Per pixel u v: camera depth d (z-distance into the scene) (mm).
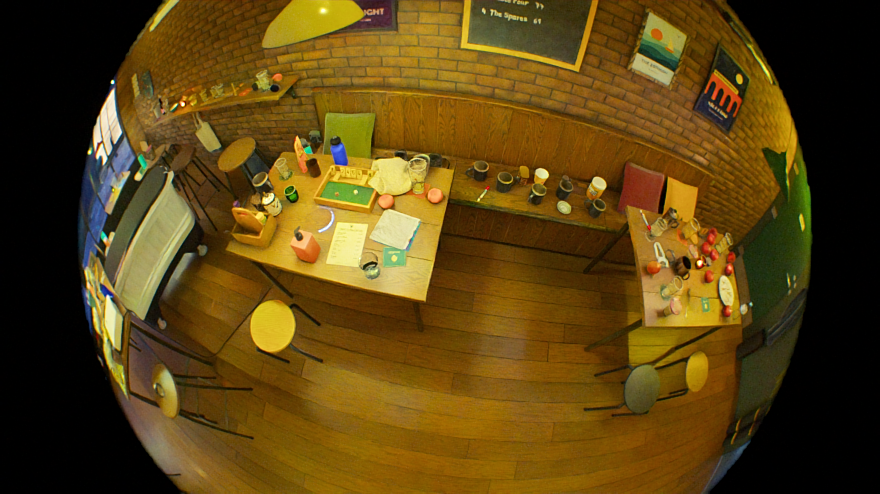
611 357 1681
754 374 1081
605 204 1803
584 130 1598
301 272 1145
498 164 1933
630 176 1669
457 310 1860
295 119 1946
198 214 2176
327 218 1293
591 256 2023
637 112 1408
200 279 1828
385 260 1193
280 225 1264
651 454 1213
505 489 1224
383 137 1916
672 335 1734
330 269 1161
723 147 1283
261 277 1897
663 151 1514
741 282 1867
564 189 1712
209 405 1296
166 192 1297
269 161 2328
